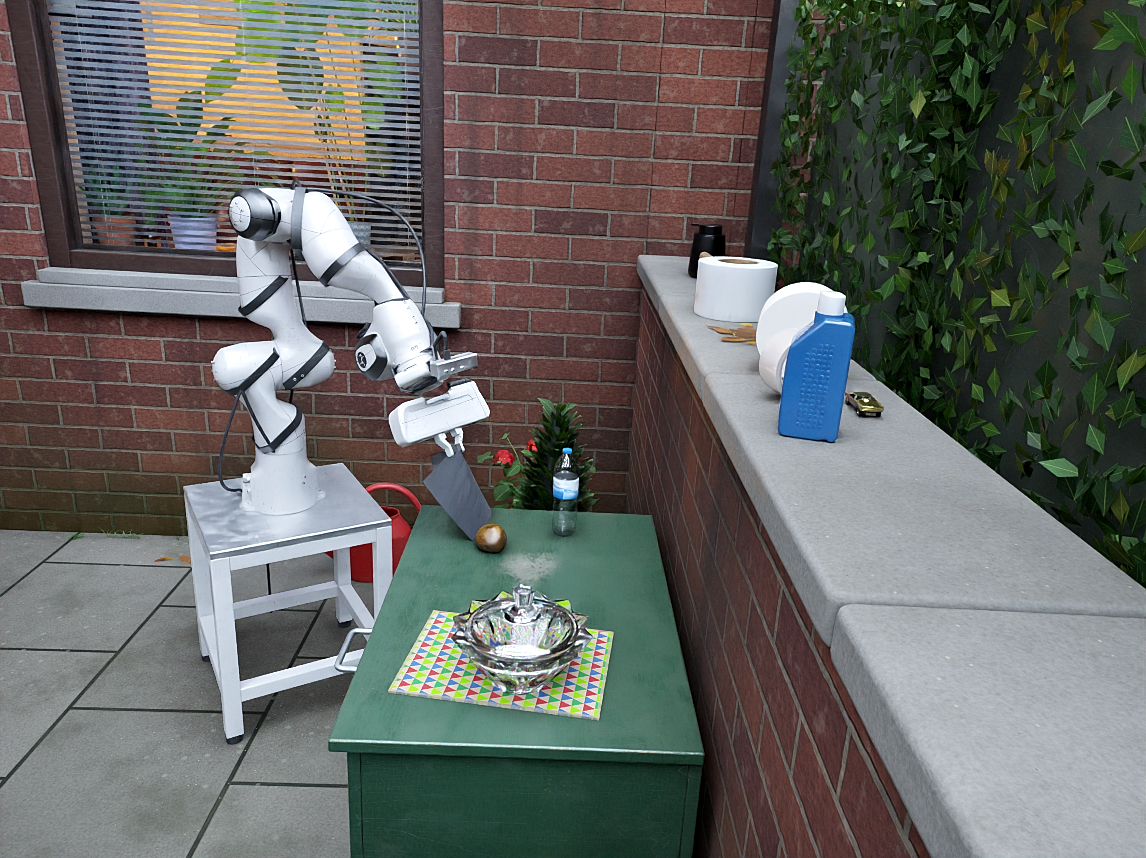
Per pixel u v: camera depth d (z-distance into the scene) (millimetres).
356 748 1096
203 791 1780
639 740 1119
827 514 801
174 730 1949
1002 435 1260
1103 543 944
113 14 2454
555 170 2455
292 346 1854
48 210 2514
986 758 491
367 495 2056
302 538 1841
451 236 2515
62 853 1624
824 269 1948
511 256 2535
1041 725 522
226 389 1822
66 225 2537
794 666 835
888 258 1468
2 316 2592
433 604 1410
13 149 2435
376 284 1733
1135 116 1009
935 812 476
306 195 1695
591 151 2438
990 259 1207
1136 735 519
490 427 2714
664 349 1969
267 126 2554
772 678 913
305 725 1982
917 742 507
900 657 582
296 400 2682
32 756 1857
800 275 2140
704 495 1366
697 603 1386
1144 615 668
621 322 2602
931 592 671
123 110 2544
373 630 1330
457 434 1625
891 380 1547
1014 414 1231
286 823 1708
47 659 2179
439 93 2410
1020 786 471
